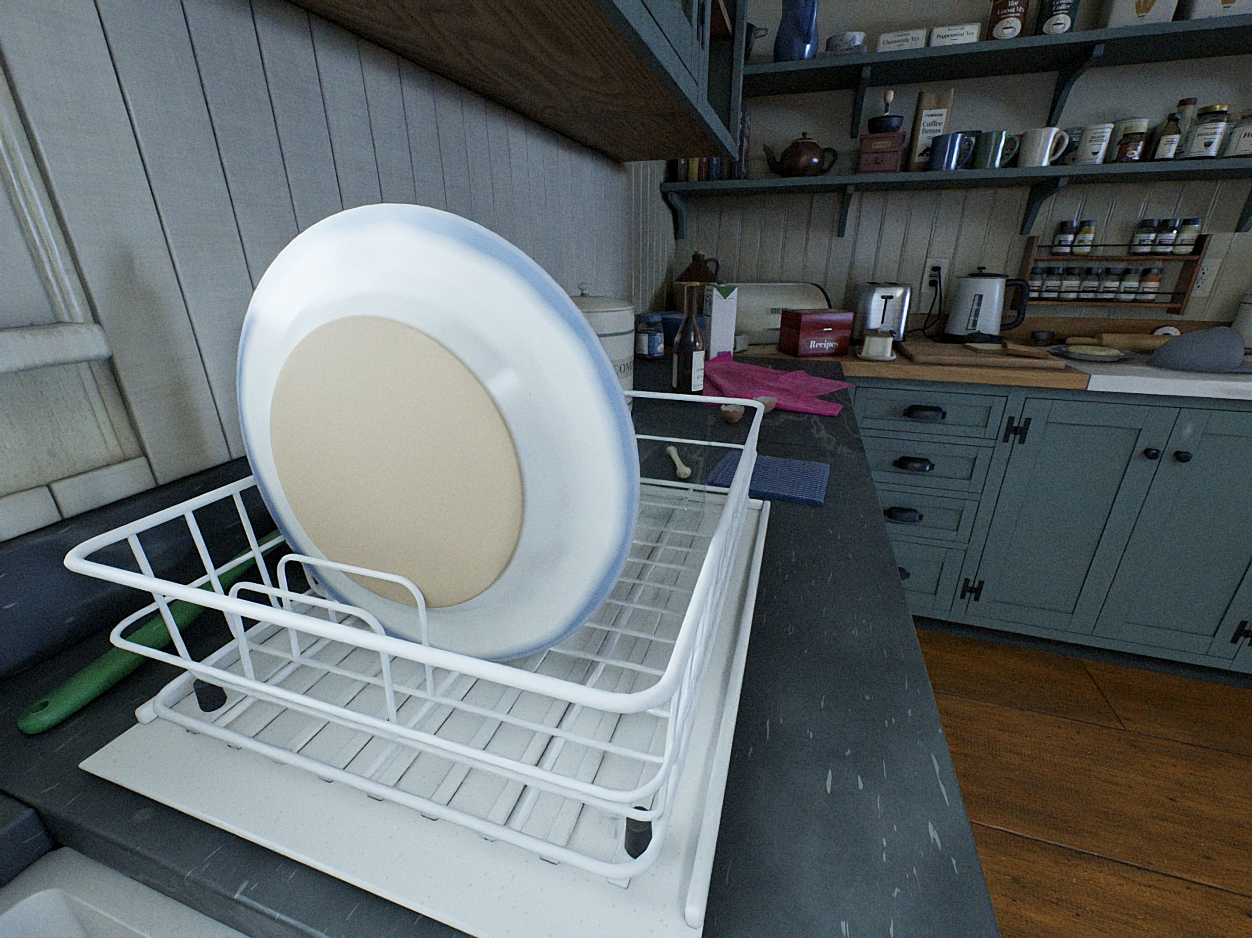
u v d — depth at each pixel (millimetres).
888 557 516
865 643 401
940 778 298
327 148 572
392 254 258
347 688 344
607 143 1170
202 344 474
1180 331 1700
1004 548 1546
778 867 254
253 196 502
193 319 465
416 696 341
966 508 1539
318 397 273
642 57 630
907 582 1679
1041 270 1730
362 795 278
